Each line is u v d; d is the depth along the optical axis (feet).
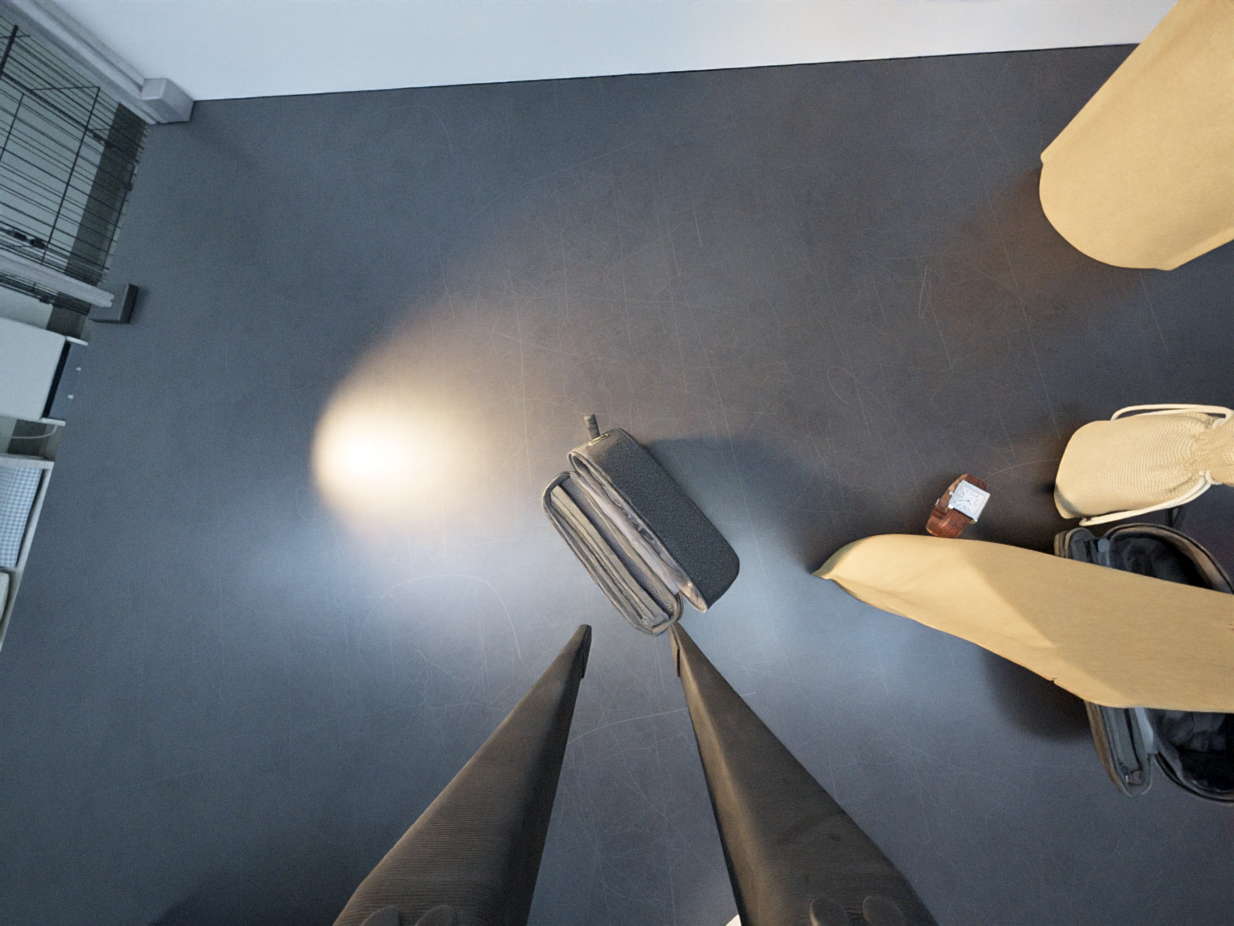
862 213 1.483
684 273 1.553
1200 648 0.452
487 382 1.613
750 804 0.202
